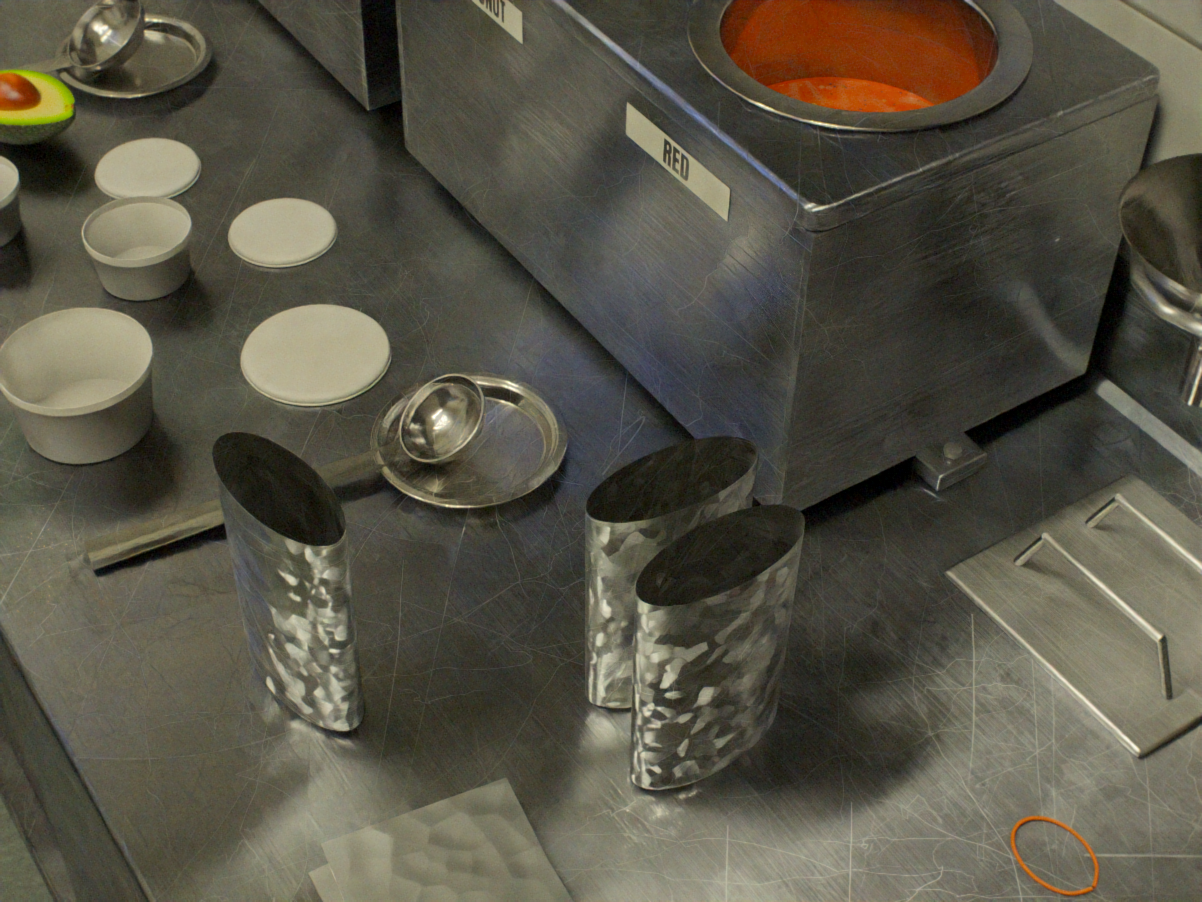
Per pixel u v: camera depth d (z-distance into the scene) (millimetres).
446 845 928
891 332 1051
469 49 1220
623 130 1085
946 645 1054
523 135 1200
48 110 1362
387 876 914
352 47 1389
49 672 1027
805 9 1144
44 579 1076
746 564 948
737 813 968
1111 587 1080
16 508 1117
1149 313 1153
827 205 951
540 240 1237
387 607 1066
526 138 1198
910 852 953
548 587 1079
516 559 1095
